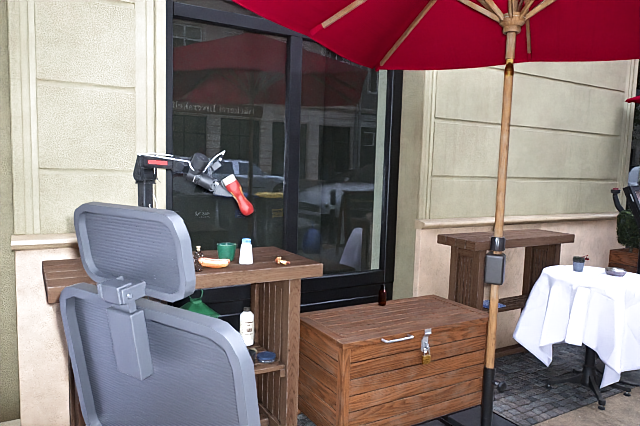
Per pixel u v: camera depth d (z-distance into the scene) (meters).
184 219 4.343
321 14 2.335
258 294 2.596
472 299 3.203
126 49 2.336
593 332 2.875
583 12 2.479
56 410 2.316
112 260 0.910
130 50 2.345
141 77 2.390
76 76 2.243
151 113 2.426
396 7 2.549
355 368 2.360
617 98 4.376
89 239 0.936
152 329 0.891
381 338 2.396
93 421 1.084
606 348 2.772
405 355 2.512
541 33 2.684
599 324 2.838
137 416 0.995
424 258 3.380
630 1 2.367
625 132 4.502
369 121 4.297
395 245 3.567
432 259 3.418
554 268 3.267
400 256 3.524
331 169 4.843
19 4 2.113
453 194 3.493
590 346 2.895
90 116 2.288
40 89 2.178
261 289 2.568
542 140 3.920
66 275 1.904
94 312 0.991
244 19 2.838
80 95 2.259
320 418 2.514
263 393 2.581
